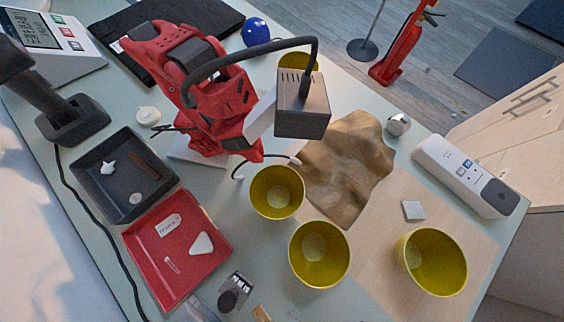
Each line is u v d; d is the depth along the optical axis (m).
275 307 0.317
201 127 0.281
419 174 0.408
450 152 0.382
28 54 0.298
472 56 1.688
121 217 0.356
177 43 0.158
